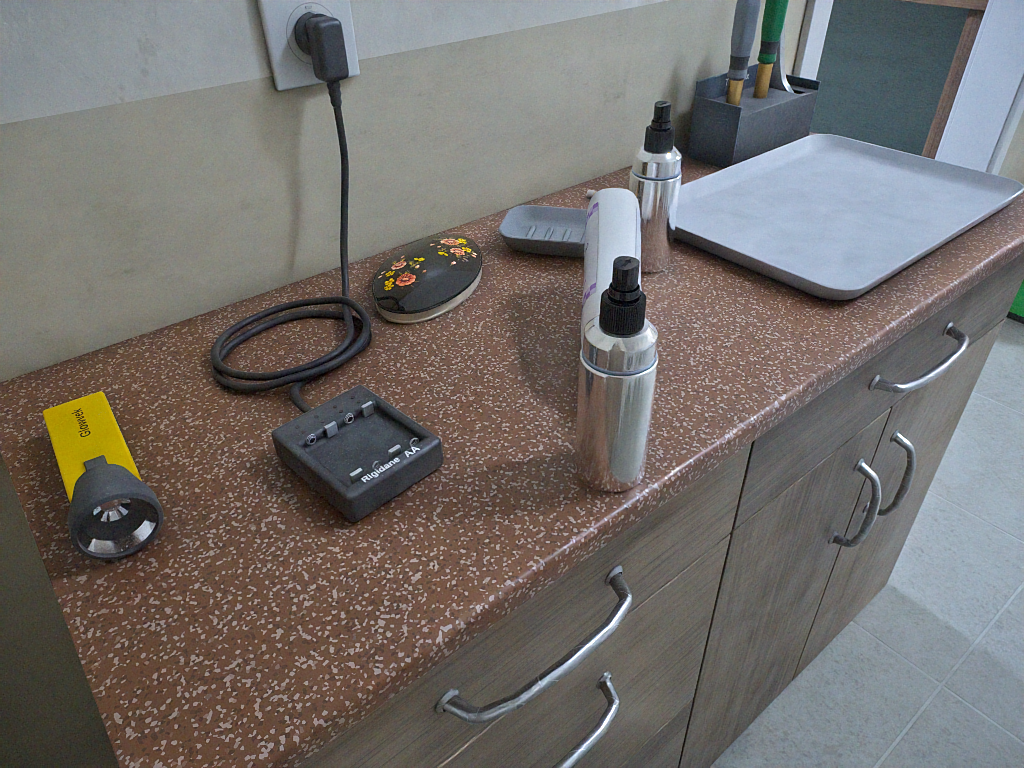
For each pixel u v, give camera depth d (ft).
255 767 1.187
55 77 1.824
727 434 1.815
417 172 2.621
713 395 1.942
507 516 1.605
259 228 2.335
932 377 2.524
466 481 1.696
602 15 2.843
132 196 2.055
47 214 1.944
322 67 2.089
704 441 1.794
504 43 2.613
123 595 1.456
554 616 1.768
